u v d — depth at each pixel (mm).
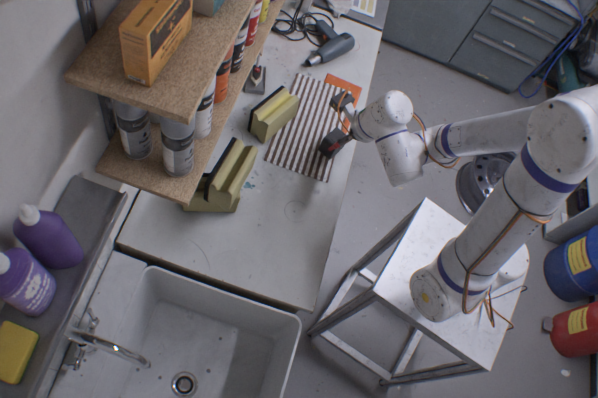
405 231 1474
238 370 1437
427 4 2788
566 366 2292
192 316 1489
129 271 1213
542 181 747
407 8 2861
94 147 886
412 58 3192
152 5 592
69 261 708
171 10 610
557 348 2313
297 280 1295
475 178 2505
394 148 1192
